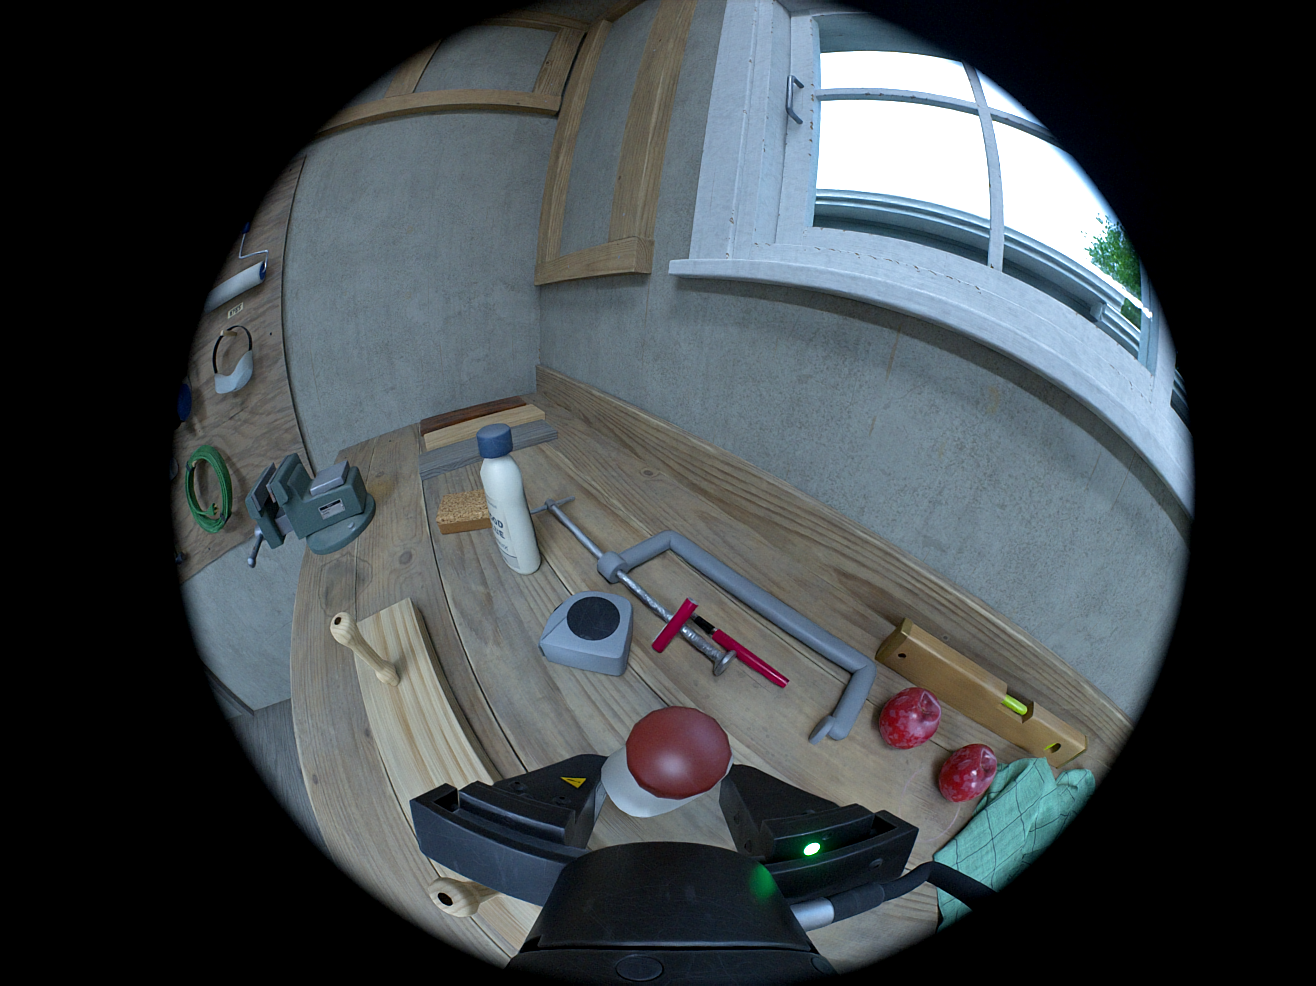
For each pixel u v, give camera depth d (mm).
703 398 471
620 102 311
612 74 267
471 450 530
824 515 357
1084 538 127
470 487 463
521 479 287
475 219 510
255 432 250
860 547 330
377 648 177
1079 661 113
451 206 438
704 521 463
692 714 92
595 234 521
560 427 694
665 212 385
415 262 466
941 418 242
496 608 290
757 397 402
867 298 230
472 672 223
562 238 614
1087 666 99
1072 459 133
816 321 307
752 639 302
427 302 554
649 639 293
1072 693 101
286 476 204
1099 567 108
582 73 272
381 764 106
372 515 353
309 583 212
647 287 474
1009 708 153
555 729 199
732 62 146
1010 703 151
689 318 437
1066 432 134
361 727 123
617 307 547
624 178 364
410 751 118
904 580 295
